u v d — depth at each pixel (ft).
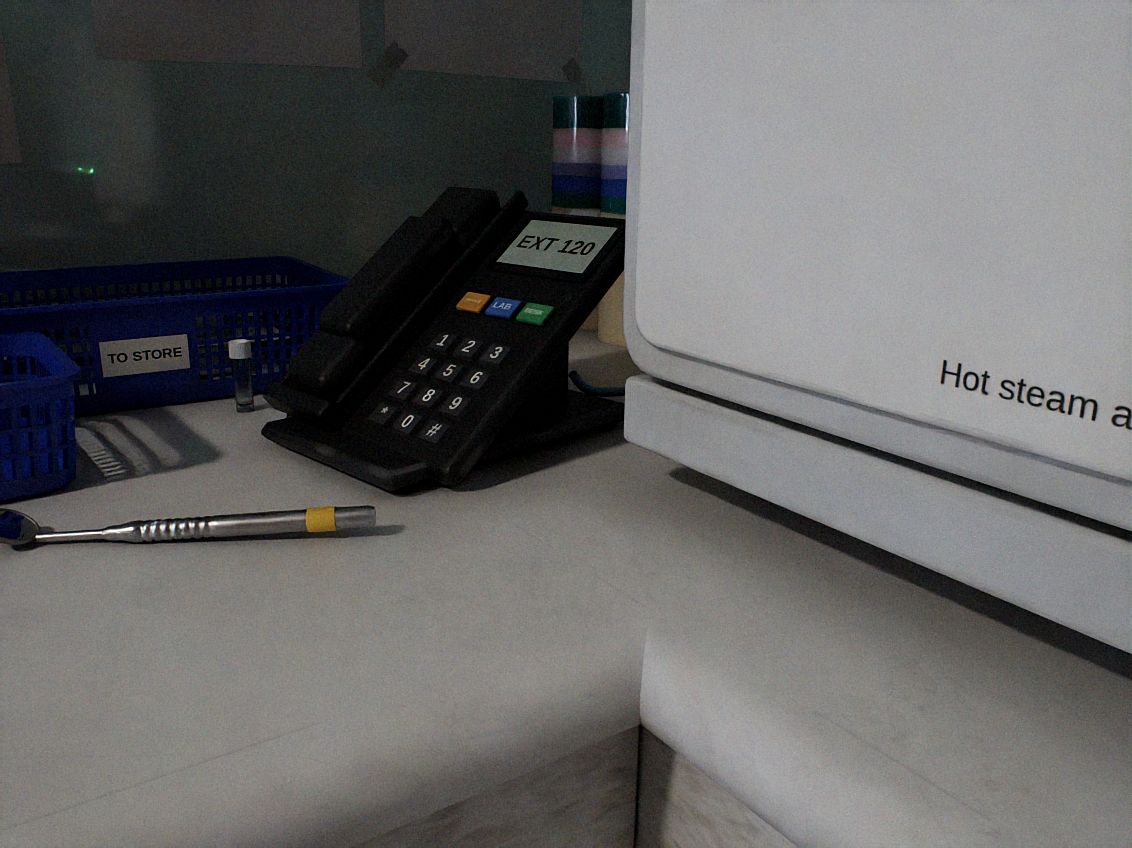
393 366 1.668
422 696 0.928
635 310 1.327
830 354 1.047
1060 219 0.811
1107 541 0.864
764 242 1.101
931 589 1.164
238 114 2.453
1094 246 0.791
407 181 2.773
